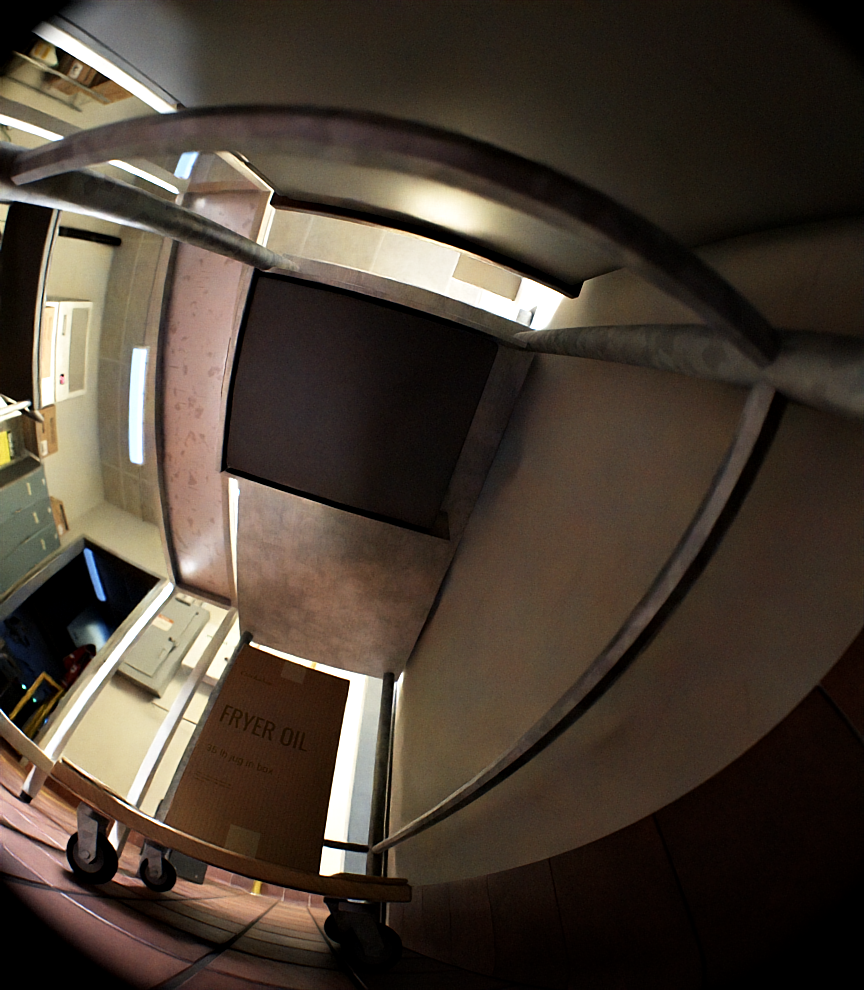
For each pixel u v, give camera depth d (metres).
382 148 0.086
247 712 0.448
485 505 0.819
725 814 0.092
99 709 1.192
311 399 0.599
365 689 2.252
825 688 0.081
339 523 0.838
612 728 0.226
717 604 0.183
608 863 0.137
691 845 0.096
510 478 0.704
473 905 0.218
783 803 0.065
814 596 0.113
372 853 0.489
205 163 1.731
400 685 1.122
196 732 0.598
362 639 0.999
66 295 1.569
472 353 0.582
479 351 0.581
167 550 0.899
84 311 1.420
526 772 0.302
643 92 0.092
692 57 0.052
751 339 0.113
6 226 0.342
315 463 0.646
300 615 0.956
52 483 1.978
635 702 0.218
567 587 0.386
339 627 0.977
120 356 2.294
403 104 0.170
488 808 0.327
